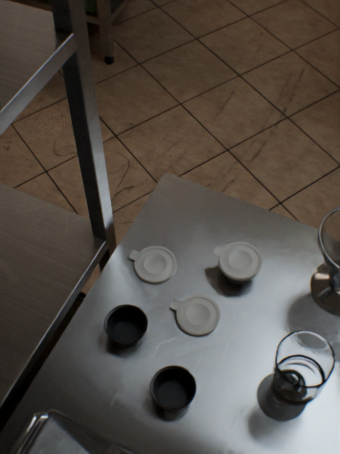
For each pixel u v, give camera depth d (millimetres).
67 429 791
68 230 983
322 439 785
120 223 2097
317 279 921
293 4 2847
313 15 2797
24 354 857
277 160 2262
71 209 2132
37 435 784
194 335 874
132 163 2254
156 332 879
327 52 2634
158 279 923
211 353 859
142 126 2364
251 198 2158
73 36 648
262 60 2596
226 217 997
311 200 2153
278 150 2291
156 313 897
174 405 814
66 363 850
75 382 834
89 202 904
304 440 784
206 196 1022
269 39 2683
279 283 925
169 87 2494
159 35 2697
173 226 987
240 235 977
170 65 2575
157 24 2746
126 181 2204
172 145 2306
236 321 889
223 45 2655
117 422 801
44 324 886
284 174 2223
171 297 912
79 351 861
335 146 2305
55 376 839
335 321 887
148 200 1018
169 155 2277
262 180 2206
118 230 2080
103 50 2522
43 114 2408
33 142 2319
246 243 925
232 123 2373
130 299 910
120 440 786
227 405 815
